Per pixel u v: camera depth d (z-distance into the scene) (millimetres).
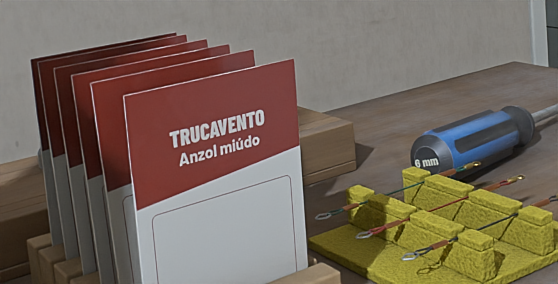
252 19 626
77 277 328
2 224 409
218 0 610
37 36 542
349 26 675
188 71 316
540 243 381
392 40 699
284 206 313
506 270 372
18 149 540
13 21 533
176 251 290
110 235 320
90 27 560
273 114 306
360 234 384
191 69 316
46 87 341
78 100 312
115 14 569
